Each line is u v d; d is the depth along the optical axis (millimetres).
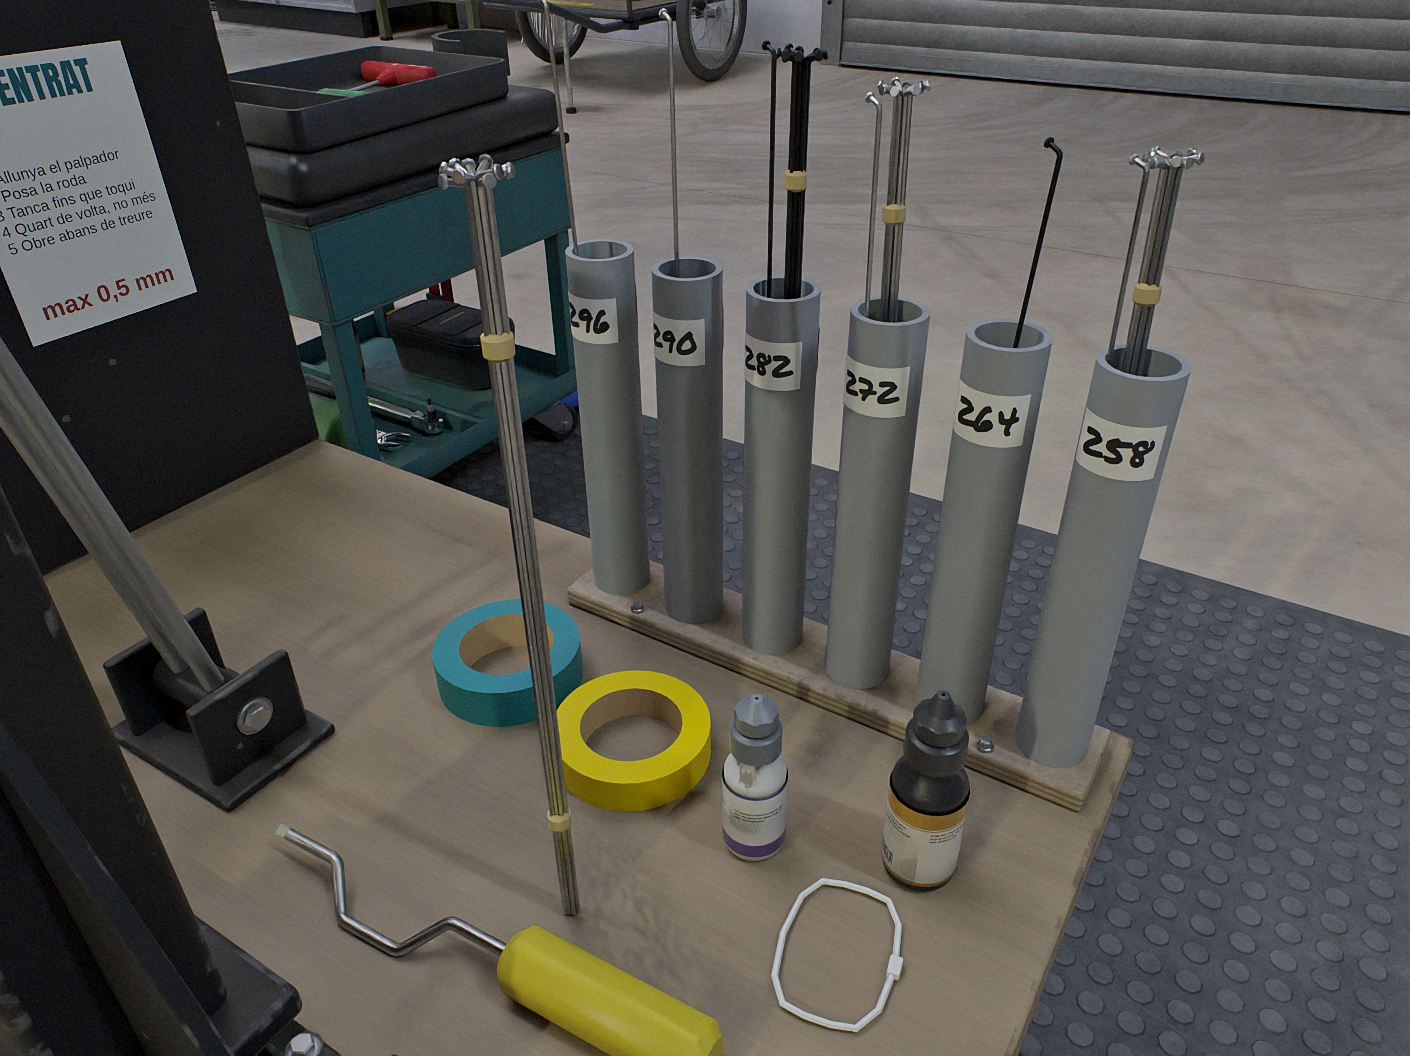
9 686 251
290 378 717
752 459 472
